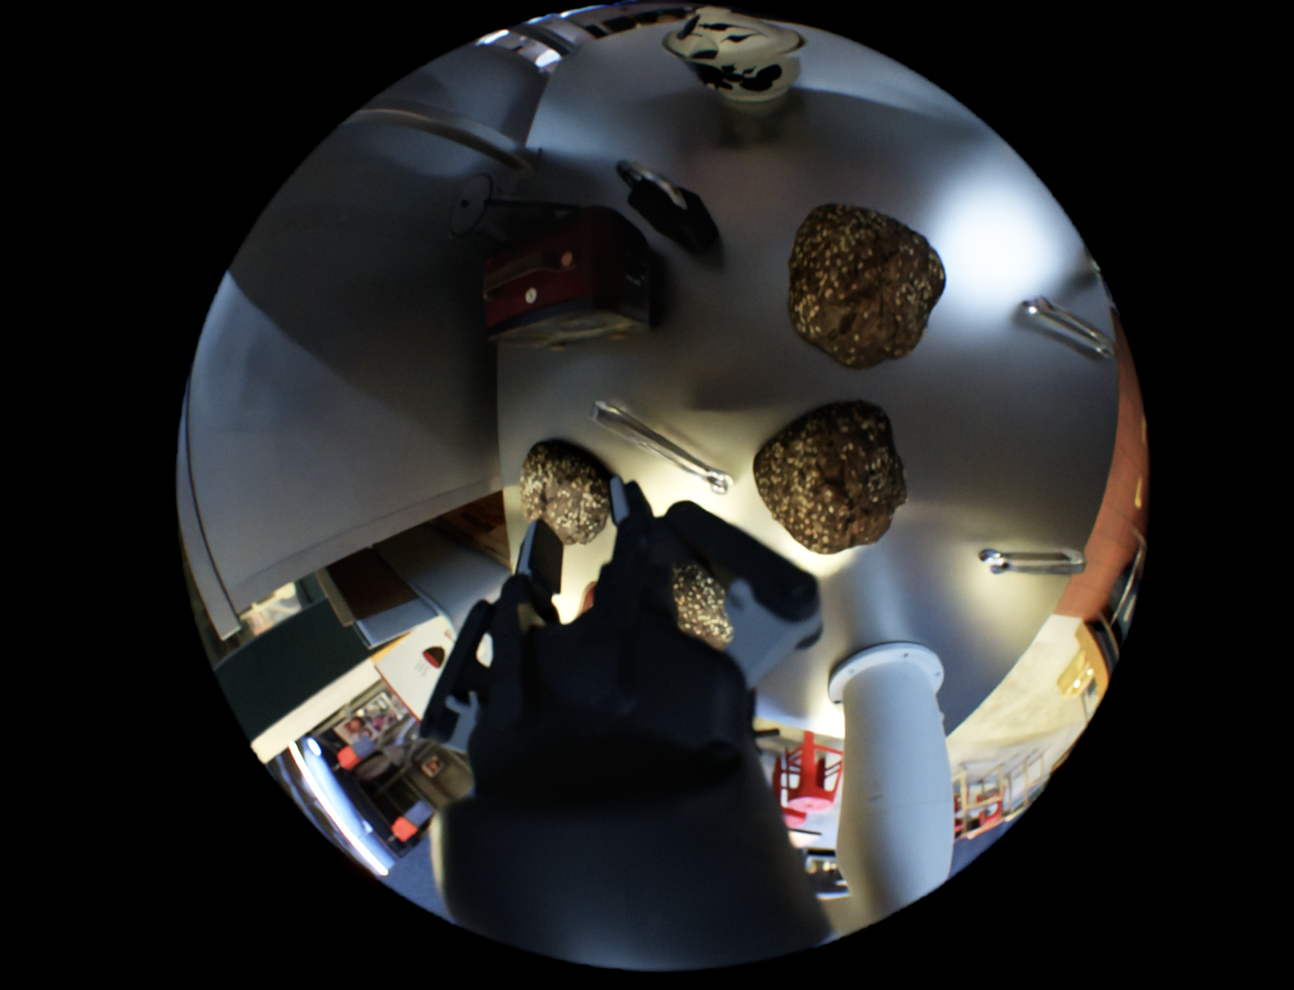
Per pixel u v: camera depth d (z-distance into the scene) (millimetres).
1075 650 627
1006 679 915
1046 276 86
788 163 149
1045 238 67
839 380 193
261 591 122
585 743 53
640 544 97
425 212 189
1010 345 127
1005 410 143
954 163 87
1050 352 108
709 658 60
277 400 129
